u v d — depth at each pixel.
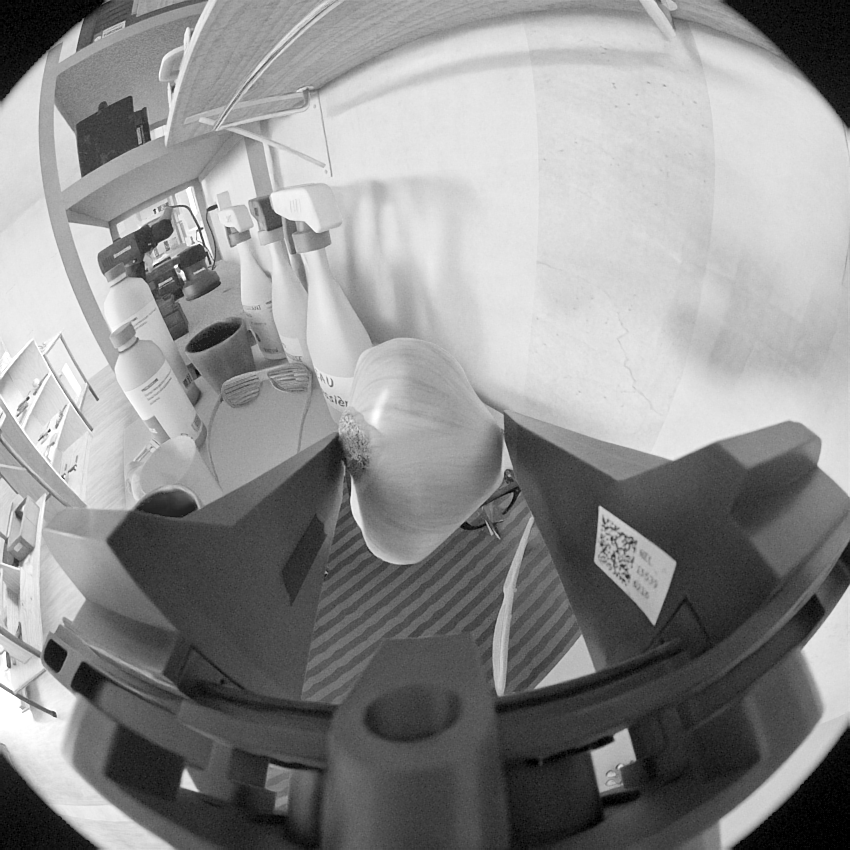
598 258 0.208
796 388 0.115
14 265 1.213
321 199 0.211
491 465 0.088
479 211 0.265
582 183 0.178
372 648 0.218
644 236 0.168
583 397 0.296
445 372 0.090
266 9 0.056
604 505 0.051
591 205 0.185
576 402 0.306
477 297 0.335
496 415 0.384
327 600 0.249
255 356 0.554
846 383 0.070
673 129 0.097
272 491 0.063
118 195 0.465
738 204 0.096
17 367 1.073
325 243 0.253
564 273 0.240
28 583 0.564
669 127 0.098
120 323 0.319
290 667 0.057
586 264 0.220
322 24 0.100
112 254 0.386
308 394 0.395
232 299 0.681
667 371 0.210
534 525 0.280
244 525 0.053
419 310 0.424
